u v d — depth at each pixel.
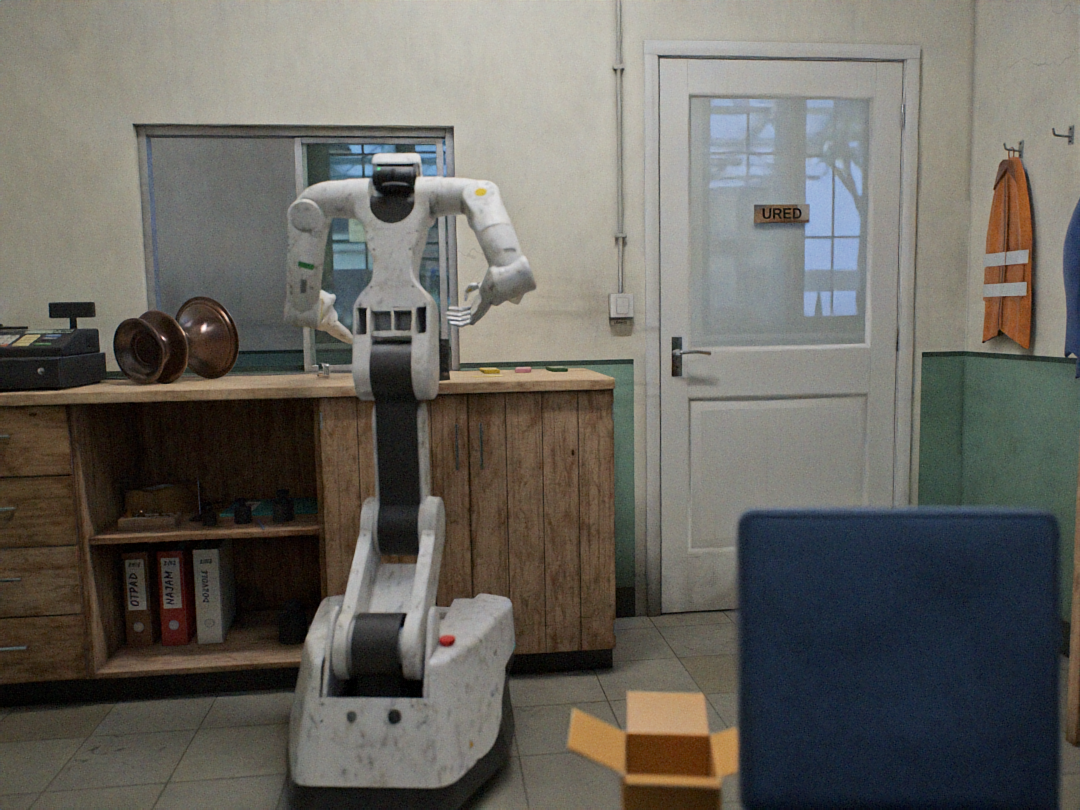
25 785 2.273
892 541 1.207
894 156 3.400
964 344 3.508
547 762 2.343
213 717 2.644
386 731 2.034
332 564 2.750
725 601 3.500
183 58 3.063
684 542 3.455
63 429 2.616
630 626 3.352
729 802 2.136
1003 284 3.168
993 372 3.333
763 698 1.228
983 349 3.391
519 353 3.303
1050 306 3.016
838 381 3.464
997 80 3.260
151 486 2.986
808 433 3.475
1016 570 1.192
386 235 2.284
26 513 2.628
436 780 2.007
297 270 2.336
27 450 2.610
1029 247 3.056
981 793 1.202
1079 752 2.346
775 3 3.286
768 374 3.428
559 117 3.234
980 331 3.407
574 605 2.856
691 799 1.426
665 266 3.337
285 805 2.158
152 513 2.897
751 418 3.441
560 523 2.823
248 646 2.918
